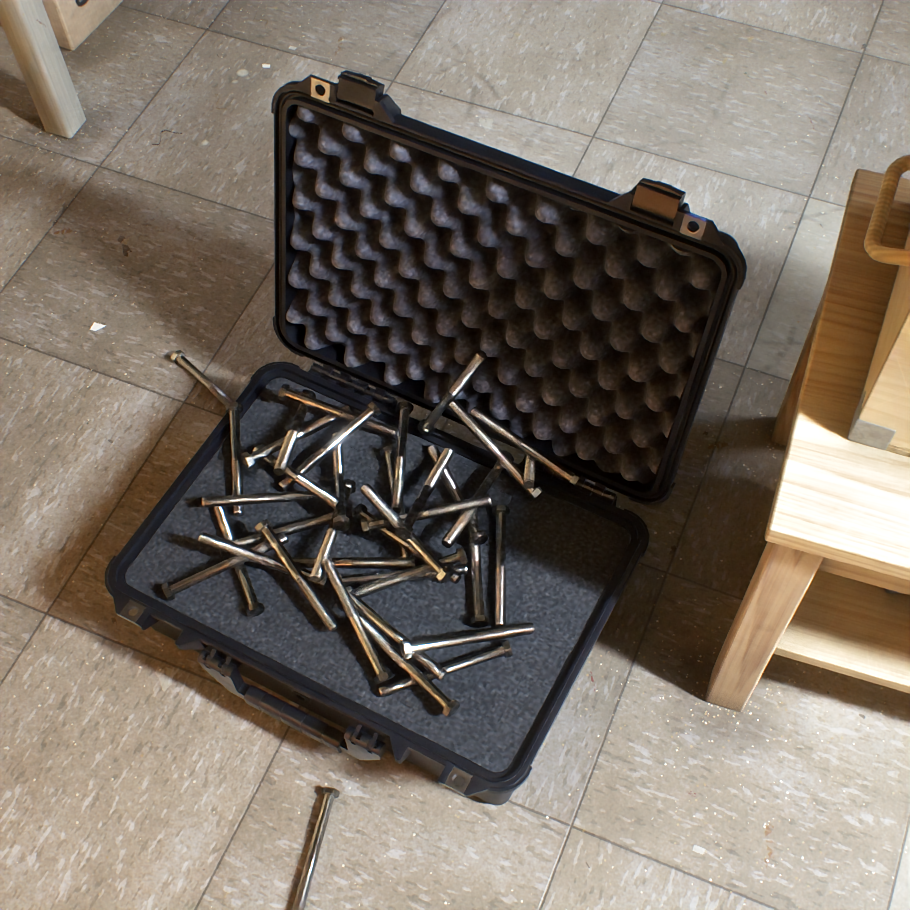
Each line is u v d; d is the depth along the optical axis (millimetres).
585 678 1291
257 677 1257
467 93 1749
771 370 1490
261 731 1268
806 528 927
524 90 1750
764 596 1041
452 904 1175
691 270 1052
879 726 1258
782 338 1515
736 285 1033
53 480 1429
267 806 1227
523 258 1134
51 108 1669
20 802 1234
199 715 1278
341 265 1230
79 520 1400
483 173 1080
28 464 1441
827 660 1152
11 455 1447
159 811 1227
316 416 1323
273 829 1215
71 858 1204
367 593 1198
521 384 1237
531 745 1124
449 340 1261
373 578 1208
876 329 1023
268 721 1273
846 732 1256
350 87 1095
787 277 1565
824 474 951
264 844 1208
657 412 1192
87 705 1286
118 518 1401
